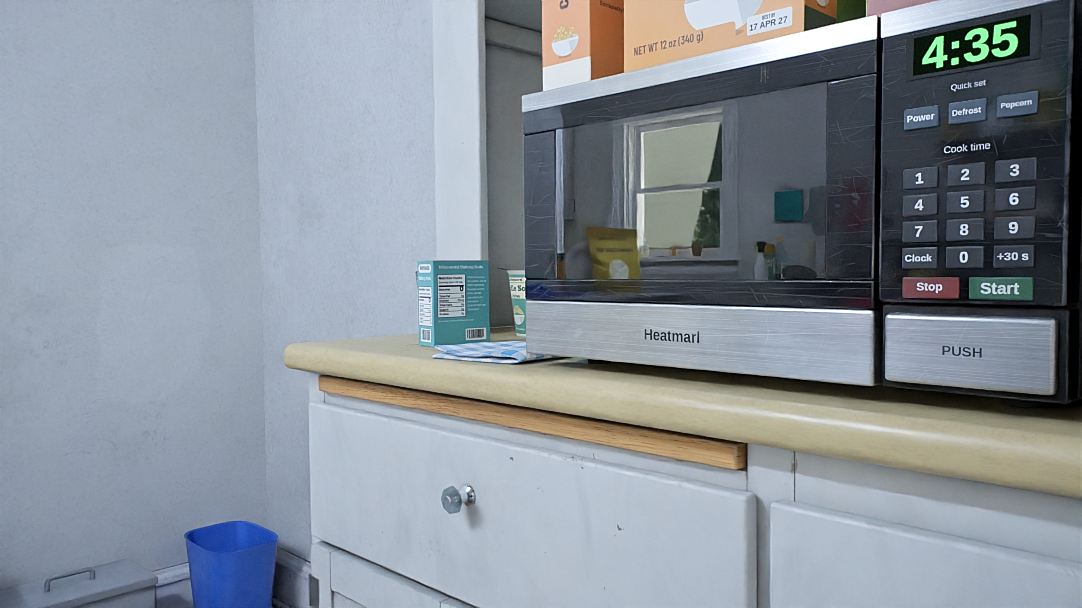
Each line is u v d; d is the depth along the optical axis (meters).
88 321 2.285
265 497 2.659
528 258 0.915
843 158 0.656
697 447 0.746
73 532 2.275
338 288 2.306
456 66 1.389
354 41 2.198
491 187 1.508
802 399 0.677
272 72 2.521
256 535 2.507
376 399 1.111
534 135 0.901
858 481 0.654
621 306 0.823
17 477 2.180
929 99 0.609
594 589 0.831
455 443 0.981
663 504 0.765
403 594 1.069
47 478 2.228
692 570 0.745
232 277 2.563
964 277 0.597
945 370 0.606
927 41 0.608
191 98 2.464
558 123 0.875
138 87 2.361
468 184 1.380
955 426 0.572
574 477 0.845
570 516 0.851
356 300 2.243
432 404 1.024
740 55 0.717
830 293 0.668
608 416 0.785
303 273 2.439
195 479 2.501
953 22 0.596
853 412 0.623
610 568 0.815
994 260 0.581
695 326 0.762
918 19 0.612
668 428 0.739
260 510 2.648
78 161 2.259
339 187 2.281
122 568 2.202
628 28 0.817
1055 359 0.559
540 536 0.884
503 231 1.531
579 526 0.842
